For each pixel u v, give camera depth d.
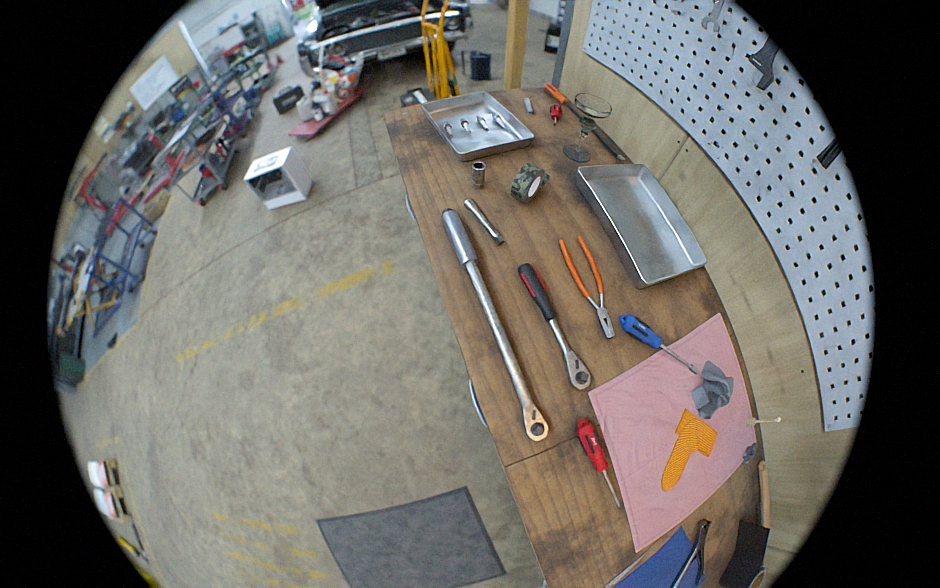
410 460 1.217
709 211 0.448
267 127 2.327
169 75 1.735
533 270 0.495
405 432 1.264
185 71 1.965
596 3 0.352
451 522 1.098
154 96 1.827
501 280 0.520
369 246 1.611
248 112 2.377
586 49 0.516
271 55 4.236
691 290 0.499
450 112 0.709
